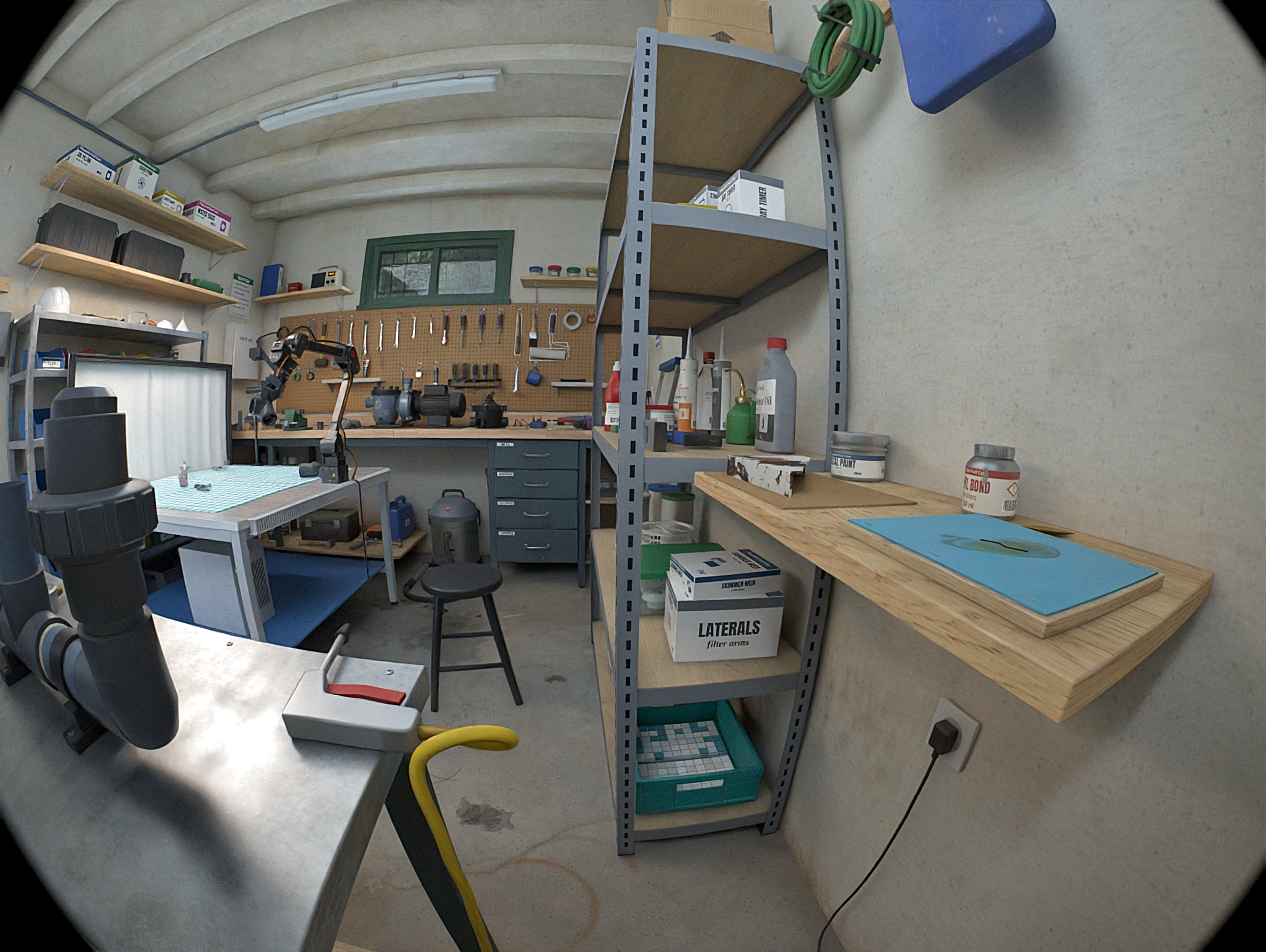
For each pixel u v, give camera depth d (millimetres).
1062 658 132
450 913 324
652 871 805
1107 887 142
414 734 245
